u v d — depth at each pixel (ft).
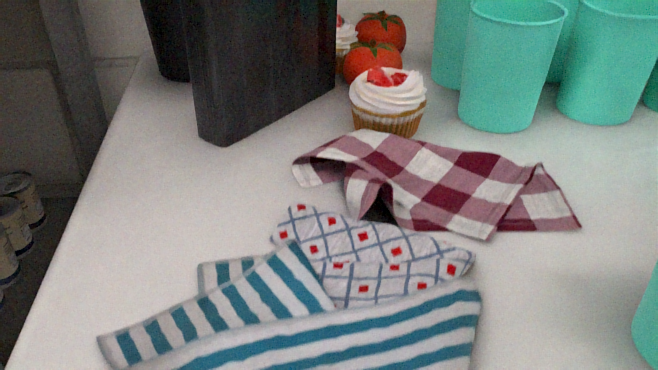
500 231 1.277
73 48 2.299
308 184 1.423
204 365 0.935
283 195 1.394
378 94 1.516
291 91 1.689
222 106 1.497
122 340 1.031
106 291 1.137
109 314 1.089
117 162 1.517
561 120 1.688
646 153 1.539
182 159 1.527
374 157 1.457
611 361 0.996
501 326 1.060
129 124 1.682
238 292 1.106
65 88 2.401
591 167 1.486
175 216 1.330
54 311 1.096
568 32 1.780
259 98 1.591
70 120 2.701
